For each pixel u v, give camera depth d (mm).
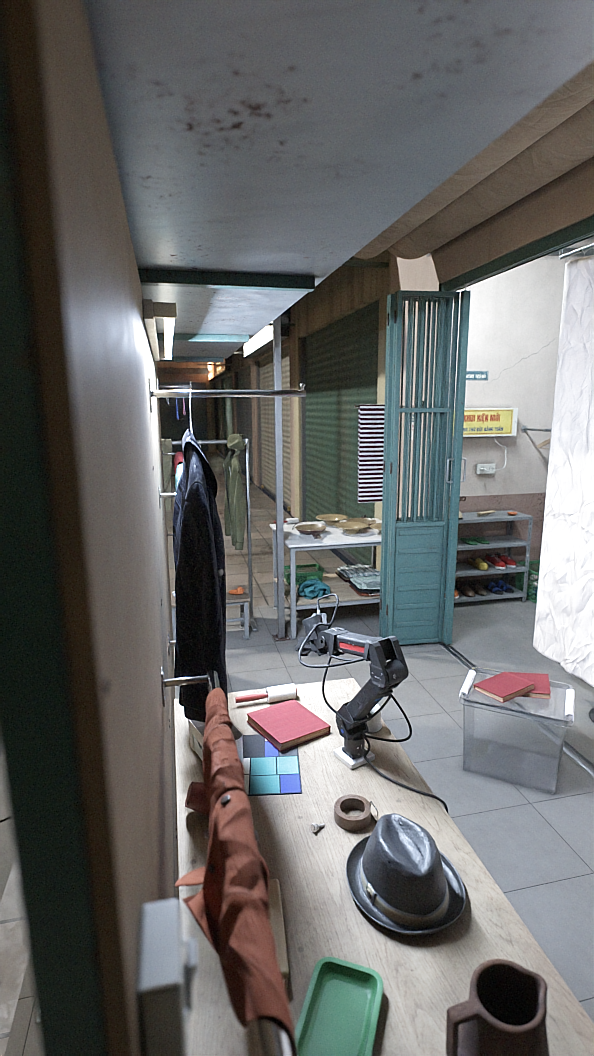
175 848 1504
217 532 1507
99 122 465
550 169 2467
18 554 263
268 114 621
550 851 2268
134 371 795
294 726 1784
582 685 3608
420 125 648
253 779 1575
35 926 305
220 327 2274
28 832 293
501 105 606
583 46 507
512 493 5260
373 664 1475
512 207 3073
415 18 469
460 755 2895
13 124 230
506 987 880
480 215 3054
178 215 946
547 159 2396
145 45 501
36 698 279
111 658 342
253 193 851
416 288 4277
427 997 993
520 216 3010
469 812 2489
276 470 4083
